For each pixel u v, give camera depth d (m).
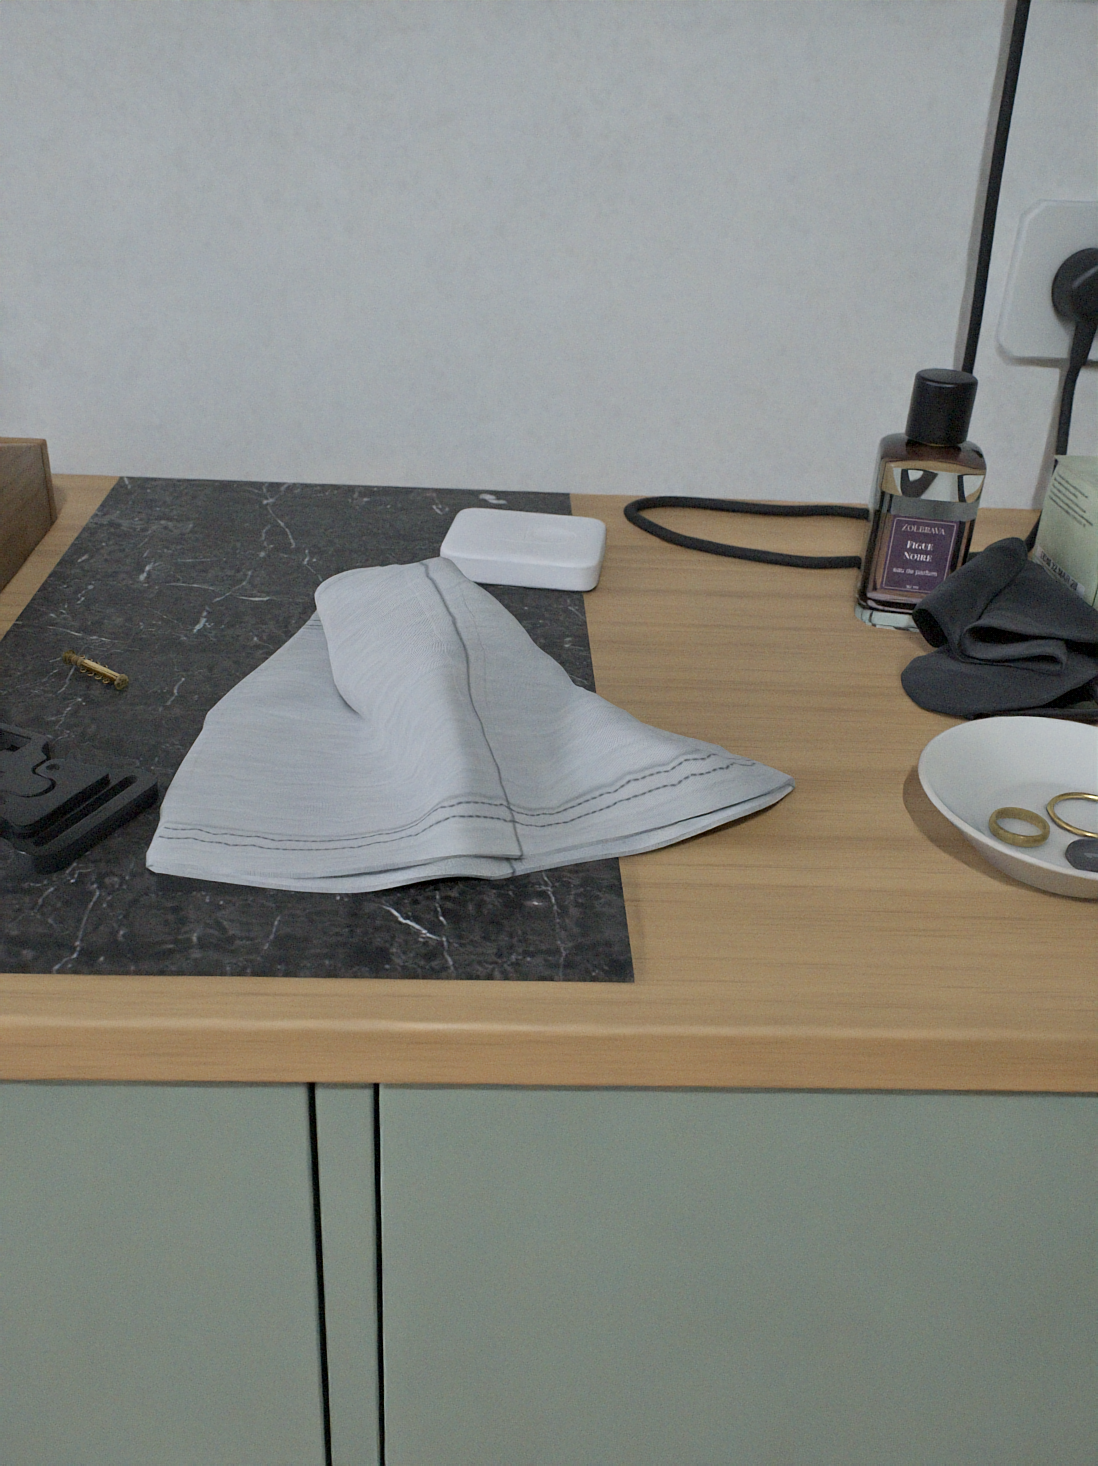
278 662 0.575
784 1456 0.520
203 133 0.706
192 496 0.756
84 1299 0.462
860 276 0.753
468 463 0.798
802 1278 0.471
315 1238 0.455
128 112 0.700
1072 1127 0.440
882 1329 0.486
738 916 0.450
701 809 0.485
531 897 0.448
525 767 0.495
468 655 0.503
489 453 0.795
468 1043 0.400
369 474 0.799
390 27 0.685
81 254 0.733
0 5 0.675
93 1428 0.496
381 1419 0.519
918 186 0.732
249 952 0.417
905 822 0.505
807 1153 0.441
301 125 0.706
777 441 0.798
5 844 0.460
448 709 0.481
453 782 0.462
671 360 0.772
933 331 0.770
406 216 0.729
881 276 0.754
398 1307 0.471
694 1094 0.427
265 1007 0.399
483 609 0.524
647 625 0.645
